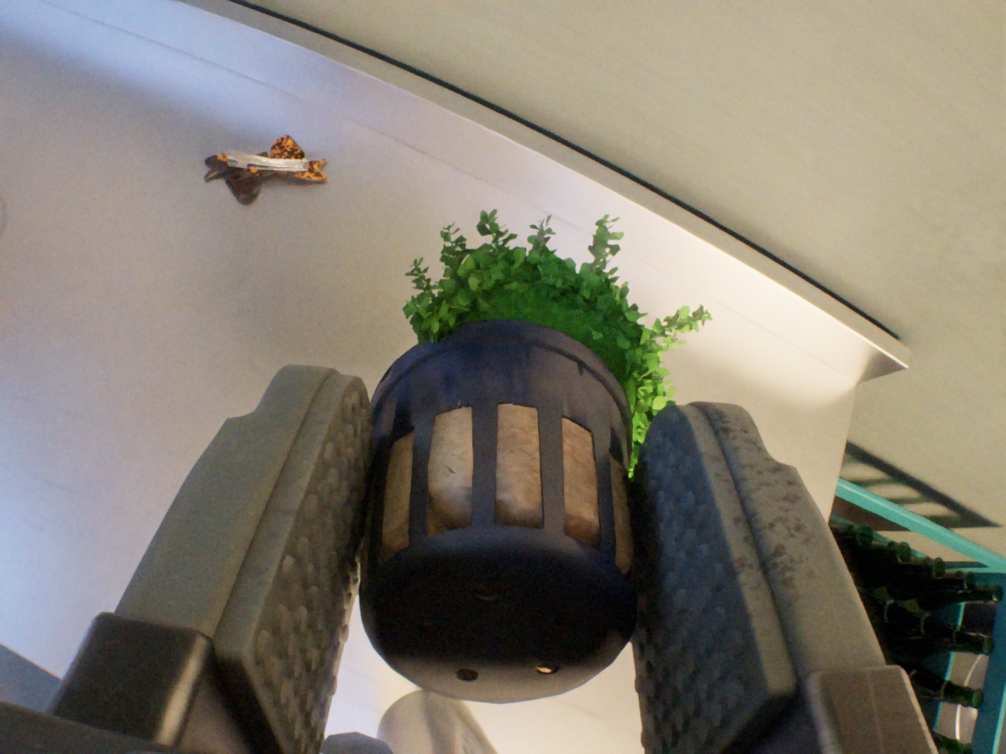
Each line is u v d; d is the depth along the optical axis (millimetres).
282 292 397
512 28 336
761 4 257
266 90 426
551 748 371
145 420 359
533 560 70
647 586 86
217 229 396
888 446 637
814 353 480
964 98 245
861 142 305
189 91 412
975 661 939
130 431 355
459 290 99
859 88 274
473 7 330
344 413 75
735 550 59
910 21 226
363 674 356
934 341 433
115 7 383
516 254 99
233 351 381
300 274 402
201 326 380
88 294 365
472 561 70
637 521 93
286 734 57
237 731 50
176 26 388
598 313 105
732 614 56
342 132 433
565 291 104
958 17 211
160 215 388
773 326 471
